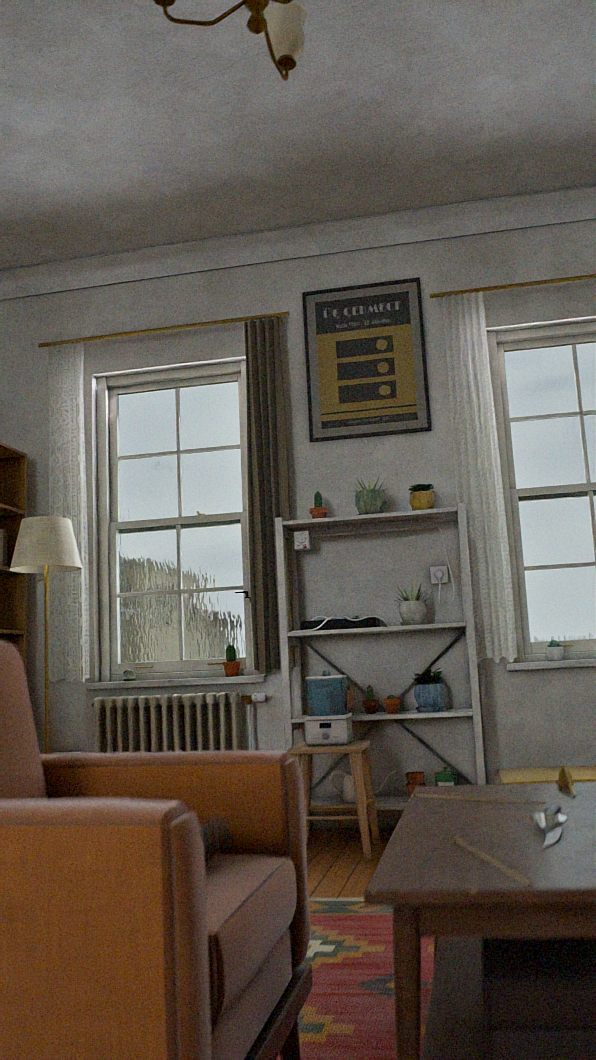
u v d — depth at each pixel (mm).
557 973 1206
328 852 3705
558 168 4204
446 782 3961
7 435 4938
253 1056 1292
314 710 4367
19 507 4703
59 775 1749
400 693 4296
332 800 4162
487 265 4528
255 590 4411
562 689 4148
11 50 3225
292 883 1526
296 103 3629
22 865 1056
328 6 3090
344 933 2543
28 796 1622
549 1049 1167
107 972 1017
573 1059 1159
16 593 4633
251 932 1244
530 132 3902
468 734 4204
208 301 4812
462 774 4160
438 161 4105
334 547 4469
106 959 1020
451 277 4557
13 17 3060
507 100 3667
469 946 1875
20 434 4922
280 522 4213
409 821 1745
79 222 4502
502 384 4544
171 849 1042
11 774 1585
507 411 4518
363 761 3850
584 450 4419
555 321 4429
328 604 4432
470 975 1699
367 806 3659
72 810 1080
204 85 3487
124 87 3473
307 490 4542
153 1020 1001
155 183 4178
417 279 4569
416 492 4202
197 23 2230
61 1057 1011
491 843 1493
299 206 4456
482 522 4340
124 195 4269
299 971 1657
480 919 1229
